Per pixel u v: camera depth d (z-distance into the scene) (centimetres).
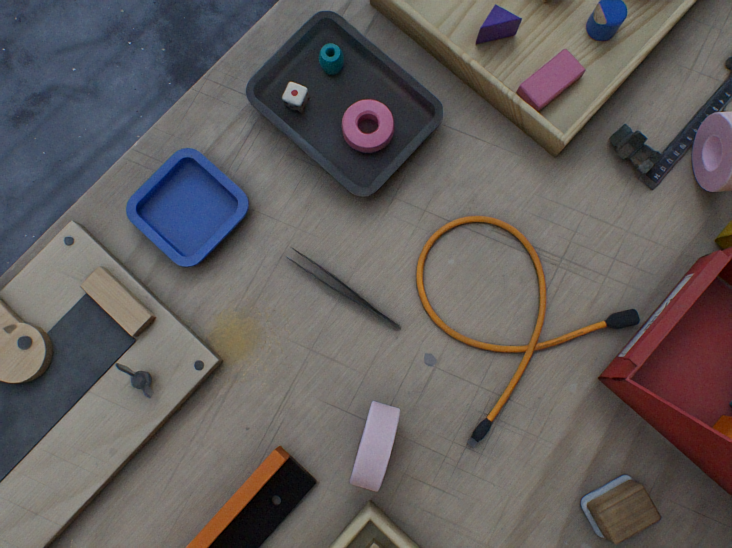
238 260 55.6
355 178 56.3
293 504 51.4
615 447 52.8
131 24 145.9
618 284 55.0
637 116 57.3
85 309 53.1
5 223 138.8
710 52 58.2
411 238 55.8
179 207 56.0
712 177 53.2
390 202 56.3
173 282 55.4
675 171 56.5
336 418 53.4
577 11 58.5
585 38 58.1
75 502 50.8
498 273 55.2
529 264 55.3
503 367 53.9
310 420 53.4
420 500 52.3
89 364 52.4
